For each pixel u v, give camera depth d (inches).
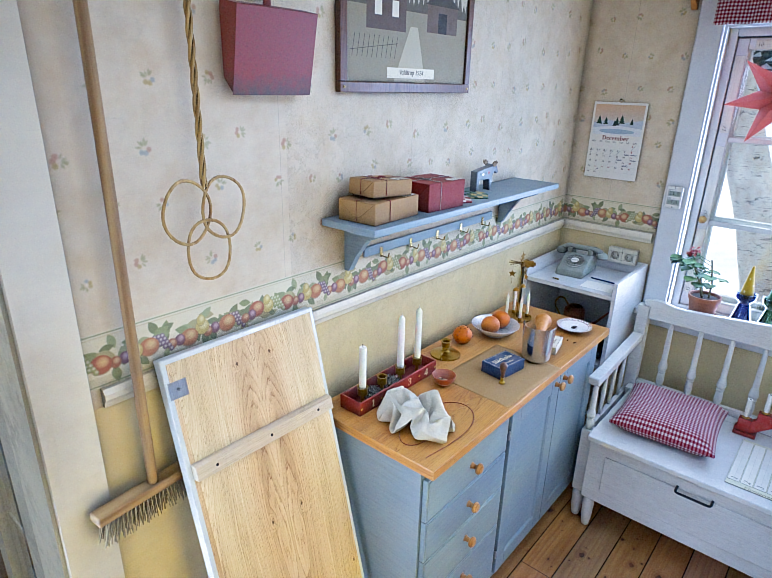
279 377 57.65
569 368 83.58
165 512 54.78
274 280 58.08
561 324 90.08
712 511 79.51
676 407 88.81
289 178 56.27
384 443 60.13
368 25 58.65
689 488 81.09
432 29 66.58
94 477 47.25
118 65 41.40
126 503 47.93
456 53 71.27
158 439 52.09
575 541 91.60
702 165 95.00
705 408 89.03
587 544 91.06
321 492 62.07
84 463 46.26
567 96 99.59
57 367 42.67
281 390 57.86
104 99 41.24
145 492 49.29
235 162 51.04
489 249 90.12
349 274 66.80
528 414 76.02
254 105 51.08
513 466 75.78
